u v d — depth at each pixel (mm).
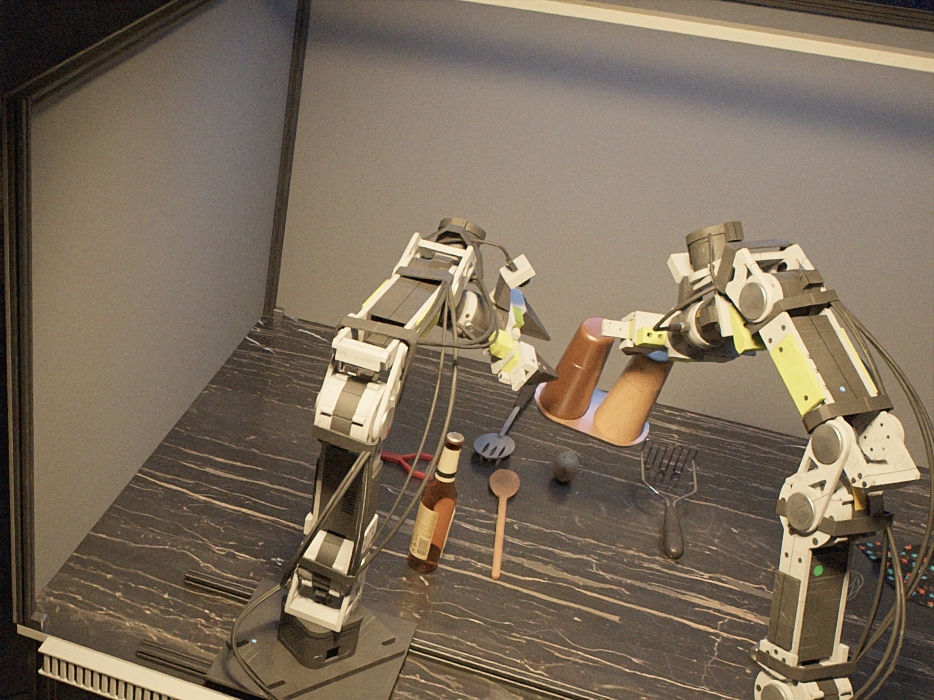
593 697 1591
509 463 2068
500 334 1576
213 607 1747
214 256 2075
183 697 1605
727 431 2175
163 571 1809
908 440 2086
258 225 2269
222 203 2036
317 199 2314
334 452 1451
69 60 1382
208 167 1921
